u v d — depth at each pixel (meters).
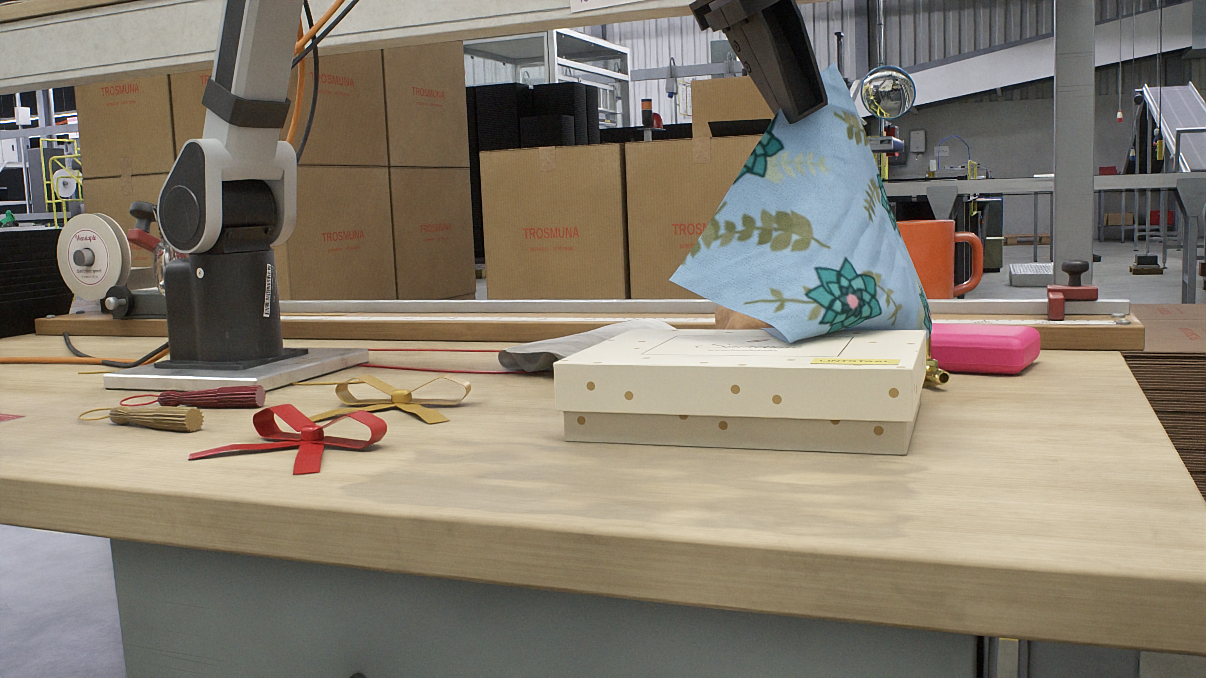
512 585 0.449
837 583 0.395
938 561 0.380
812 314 0.601
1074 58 1.106
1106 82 17.225
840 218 0.643
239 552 0.504
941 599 0.382
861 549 0.392
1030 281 10.220
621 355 0.595
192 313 0.841
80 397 0.793
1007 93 17.821
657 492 0.479
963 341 0.735
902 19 18.287
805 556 0.399
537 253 2.906
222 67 0.795
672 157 2.727
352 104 3.551
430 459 0.558
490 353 0.937
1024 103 17.709
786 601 0.404
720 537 0.413
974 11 17.818
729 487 0.482
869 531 0.411
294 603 0.533
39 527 0.554
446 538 0.458
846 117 0.677
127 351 1.055
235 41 0.784
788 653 0.438
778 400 0.539
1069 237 1.132
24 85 1.357
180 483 0.527
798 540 0.405
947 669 0.414
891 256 0.665
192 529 0.512
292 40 0.812
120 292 1.171
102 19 1.288
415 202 3.934
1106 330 0.808
